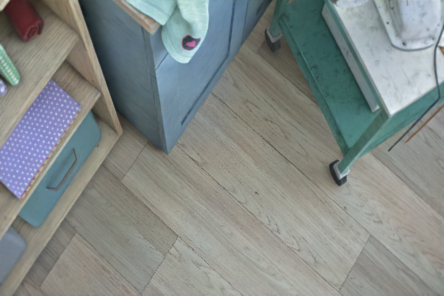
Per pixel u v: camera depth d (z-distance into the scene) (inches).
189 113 69.16
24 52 47.37
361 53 53.21
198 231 72.15
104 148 70.56
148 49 45.65
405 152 75.36
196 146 74.61
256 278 71.07
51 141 56.71
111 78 61.87
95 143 69.73
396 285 71.35
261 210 73.02
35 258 67.42
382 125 54.49
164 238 71.81
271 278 71.13
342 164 68.83
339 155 74.96
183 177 73.64
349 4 35.51
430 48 53.61
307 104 76.40
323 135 75.50
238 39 70.48
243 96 76.34
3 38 47.60
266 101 76.29
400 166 74.91
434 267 72.00
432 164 75.12
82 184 69.46
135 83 56.11
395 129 67.63
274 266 71.48
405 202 73.83
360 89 67.88
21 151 56.43
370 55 53.20
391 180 74.44
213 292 70.51
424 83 52.77
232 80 76.79
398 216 73.38
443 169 75.01
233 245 71.91
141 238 71.70
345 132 66.61
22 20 45.76
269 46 77.69
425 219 73.40
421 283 71.49
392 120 67.15
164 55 48.48
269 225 72.63
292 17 69.68
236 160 74.37
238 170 74.09
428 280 71.60
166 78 52.64
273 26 72.86
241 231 72.34
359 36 53.59
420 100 67.85
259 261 71.56
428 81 52.83
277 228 72.57
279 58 77.74
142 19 40.70
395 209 73.58
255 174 74.04
